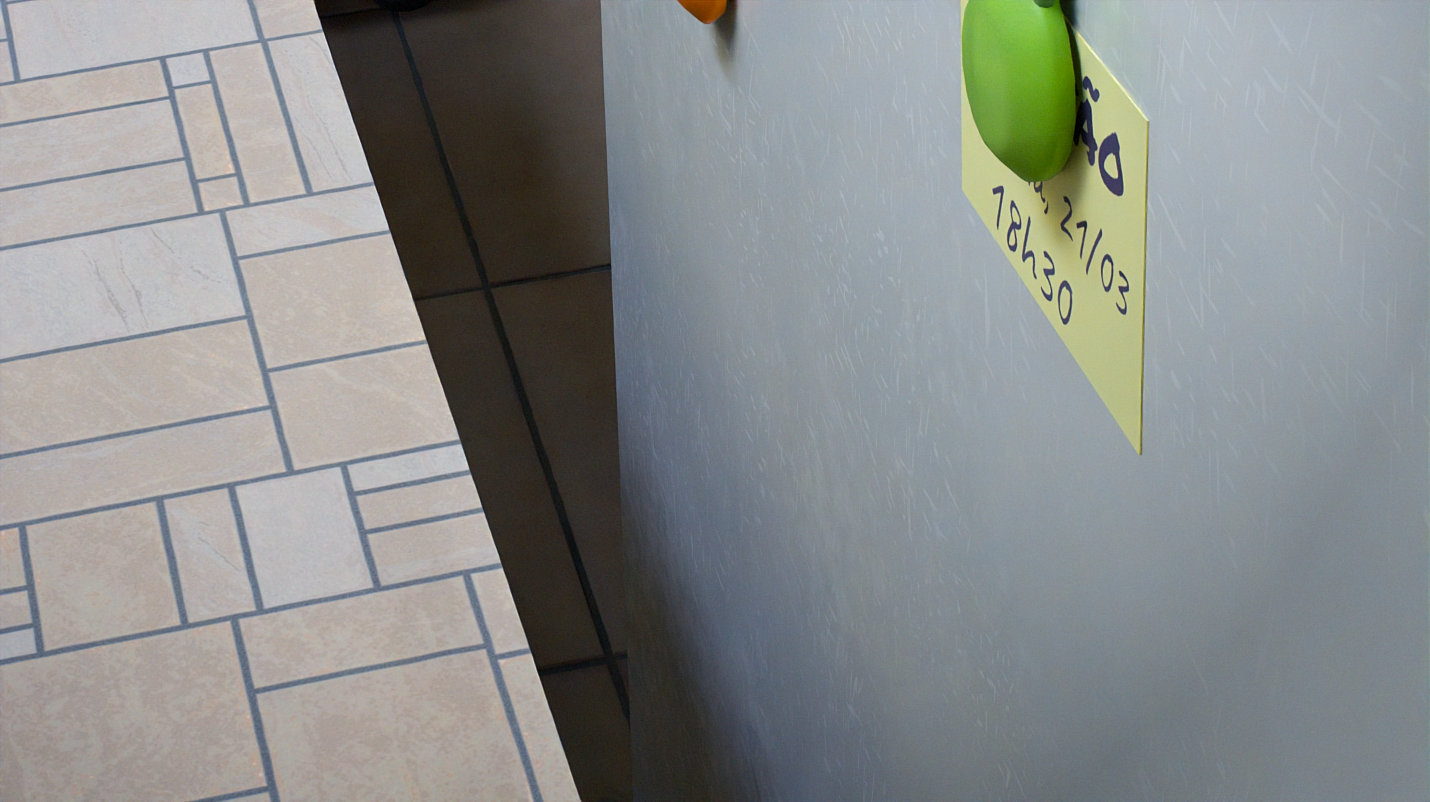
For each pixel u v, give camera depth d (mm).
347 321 778
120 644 689
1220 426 546
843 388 814
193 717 670
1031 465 660
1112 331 594
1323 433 501
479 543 710
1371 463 484
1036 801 696
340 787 652
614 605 1748
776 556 928
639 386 1113
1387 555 483
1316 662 519
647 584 1162
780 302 871
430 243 2028
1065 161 598
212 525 719
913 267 728
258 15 894
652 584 1151
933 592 756
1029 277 640
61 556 713
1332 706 515
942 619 752
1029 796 701
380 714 668
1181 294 555
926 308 723
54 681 681
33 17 899
